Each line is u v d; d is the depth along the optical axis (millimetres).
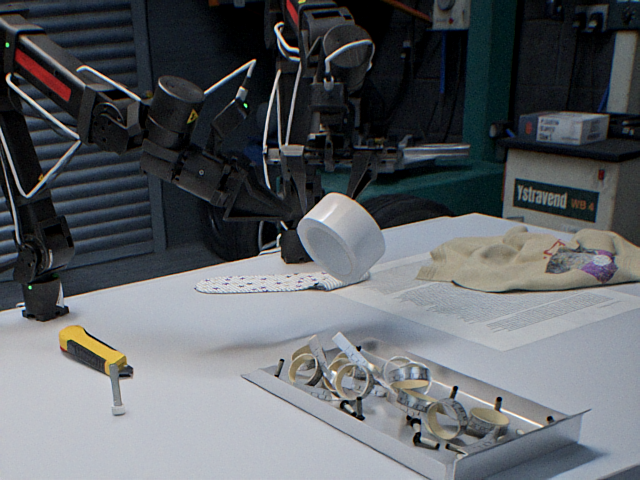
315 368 1101
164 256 5228
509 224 1707
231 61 5160
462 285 1386
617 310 1246
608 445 904
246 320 1331
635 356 1099
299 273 1509
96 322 1377
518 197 2970
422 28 4149
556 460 885
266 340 1249
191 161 1151
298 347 1215
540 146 2805
